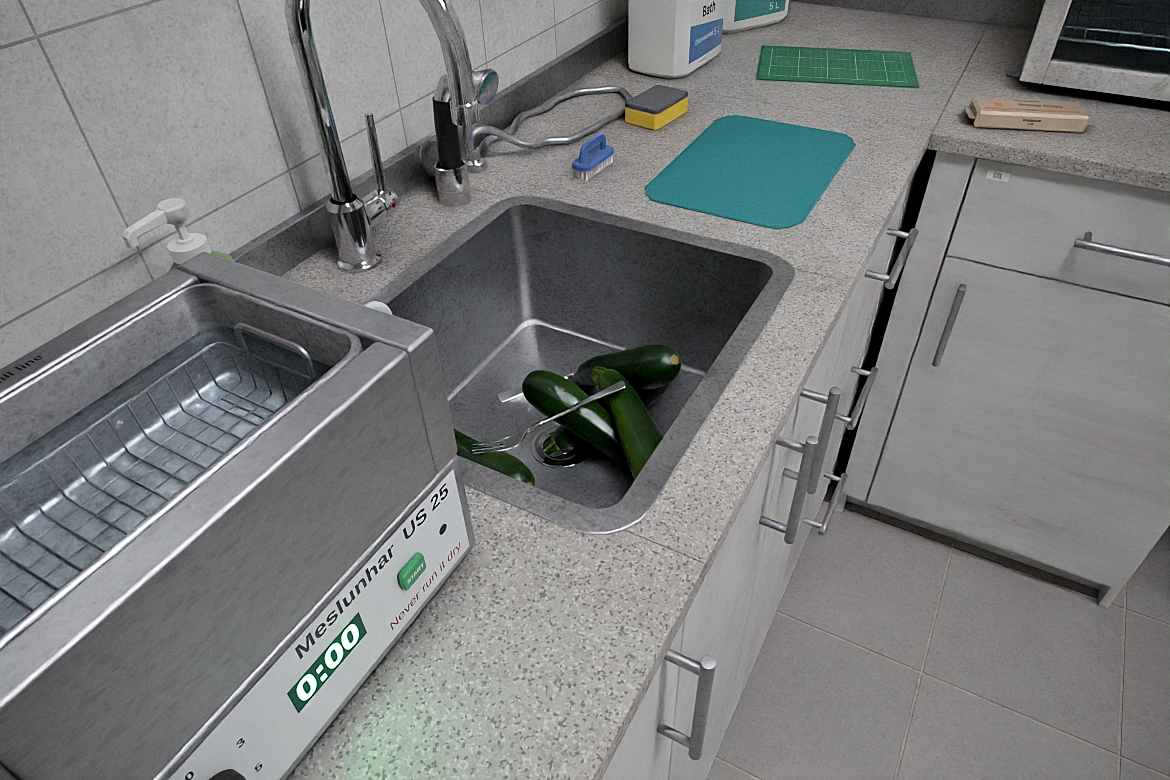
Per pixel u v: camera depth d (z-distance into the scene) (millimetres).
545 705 502
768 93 1292
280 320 478
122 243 738
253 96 815
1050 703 1414
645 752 671
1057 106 1154
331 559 434
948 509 1581
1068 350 1263
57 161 665
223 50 769
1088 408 1305
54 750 311
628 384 887
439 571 550
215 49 761
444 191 1006
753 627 1180
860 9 1636
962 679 1453
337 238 883
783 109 1239
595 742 483
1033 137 1136
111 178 710
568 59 1313
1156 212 1084
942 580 1619
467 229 969
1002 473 1466
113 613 316
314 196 930
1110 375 1253
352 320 462
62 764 316
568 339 1109
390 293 865
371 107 968
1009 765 1334
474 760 477
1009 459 1440
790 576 1525
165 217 670
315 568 424
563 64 1304
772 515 960
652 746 694
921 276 1309
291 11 726
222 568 362
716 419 701
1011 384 1347
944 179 1197
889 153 1107
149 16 696
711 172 1072
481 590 569
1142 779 1311
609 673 518
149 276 773
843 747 1364
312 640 441
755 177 1057
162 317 484
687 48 1319
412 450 473
